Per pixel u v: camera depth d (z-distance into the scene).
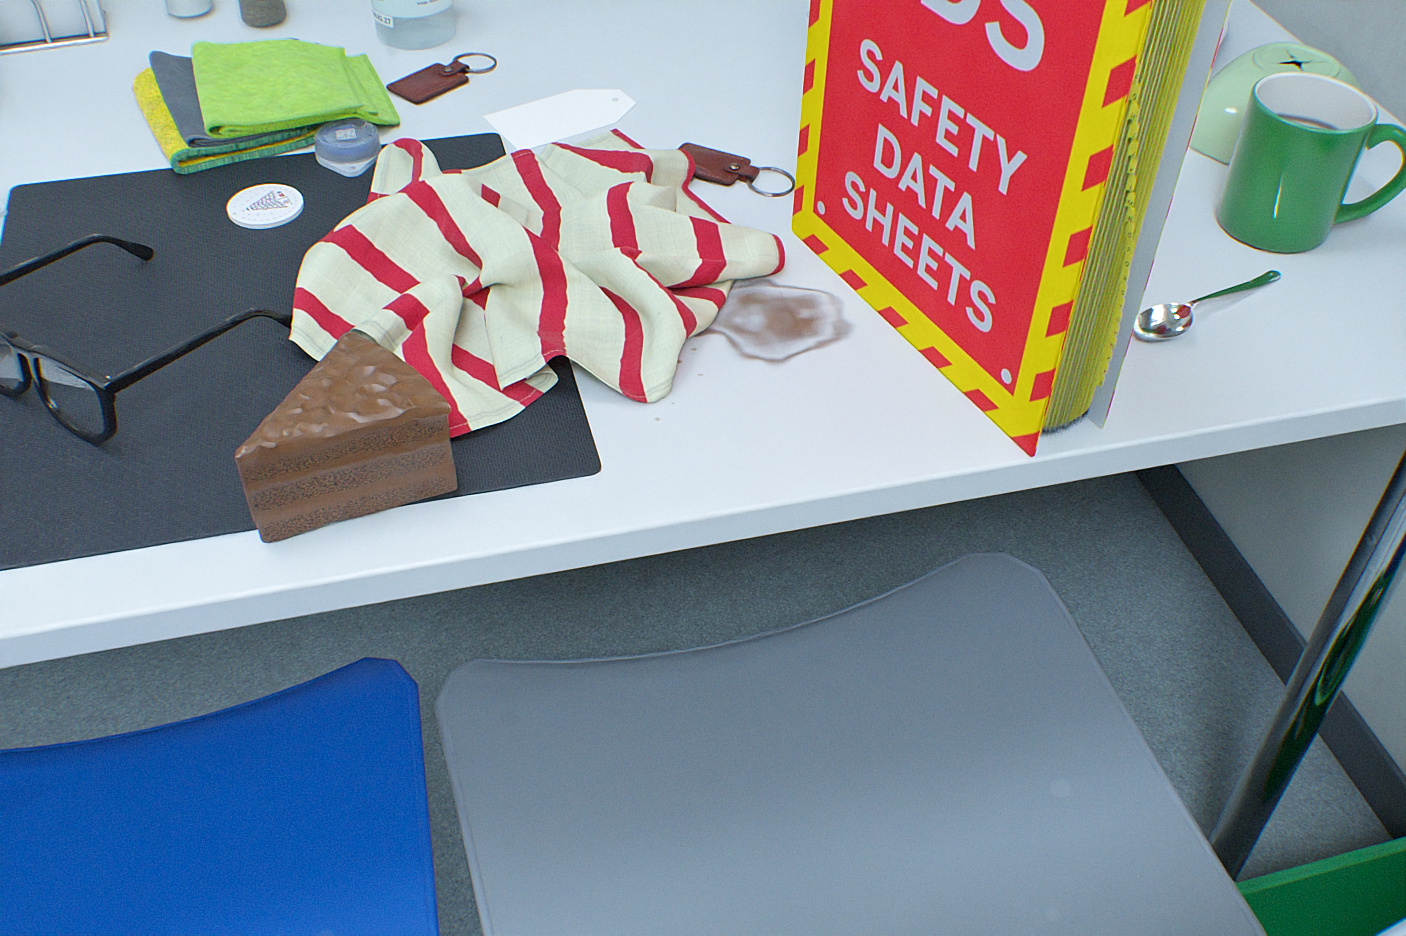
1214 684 1.585
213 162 0.970
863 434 0.787
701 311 0.842
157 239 0.907
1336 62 1.005
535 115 1.041
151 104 1.003
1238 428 0.804
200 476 0.745
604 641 1.608
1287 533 1.548
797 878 0.894
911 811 0.930
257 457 0.669
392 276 0.865
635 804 0.919
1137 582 1.699
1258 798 1.269
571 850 0.886
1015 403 0.770
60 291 0.863
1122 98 0.624
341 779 0.915
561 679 0.993
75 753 0.948
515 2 1.183
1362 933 1.291
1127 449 0.791
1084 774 0.937
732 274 0.870
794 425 0.791
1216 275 0.912
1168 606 1.671
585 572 1.687
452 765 0.911
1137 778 0.929
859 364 0.833
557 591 1.663
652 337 0.812
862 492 0.756
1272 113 0.879
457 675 0.978
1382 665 1.425
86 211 0.929
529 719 0.955
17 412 0.779
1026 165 0.697
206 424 0.776
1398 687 1.406
